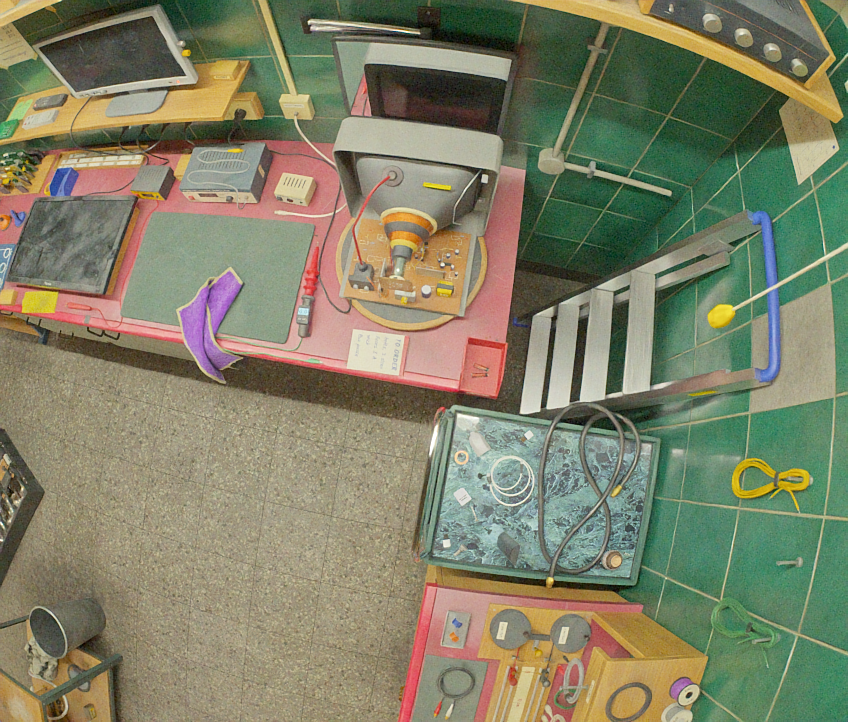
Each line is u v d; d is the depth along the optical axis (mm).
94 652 1774
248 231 1358
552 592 1269
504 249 1347
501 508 1243
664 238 1438
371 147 991
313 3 837
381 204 1080
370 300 1274
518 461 1264
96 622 1810
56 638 1634
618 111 1029
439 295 1254
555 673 1100
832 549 519
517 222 1362
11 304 1330
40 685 1672
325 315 1320
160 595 1934
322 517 2003
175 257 1348
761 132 837
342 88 1034
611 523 1230
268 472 2036
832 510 545
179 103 1020
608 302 1480
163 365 2121
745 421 873
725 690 656
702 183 1167
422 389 2090
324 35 943
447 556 1224
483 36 889
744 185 936
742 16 420
